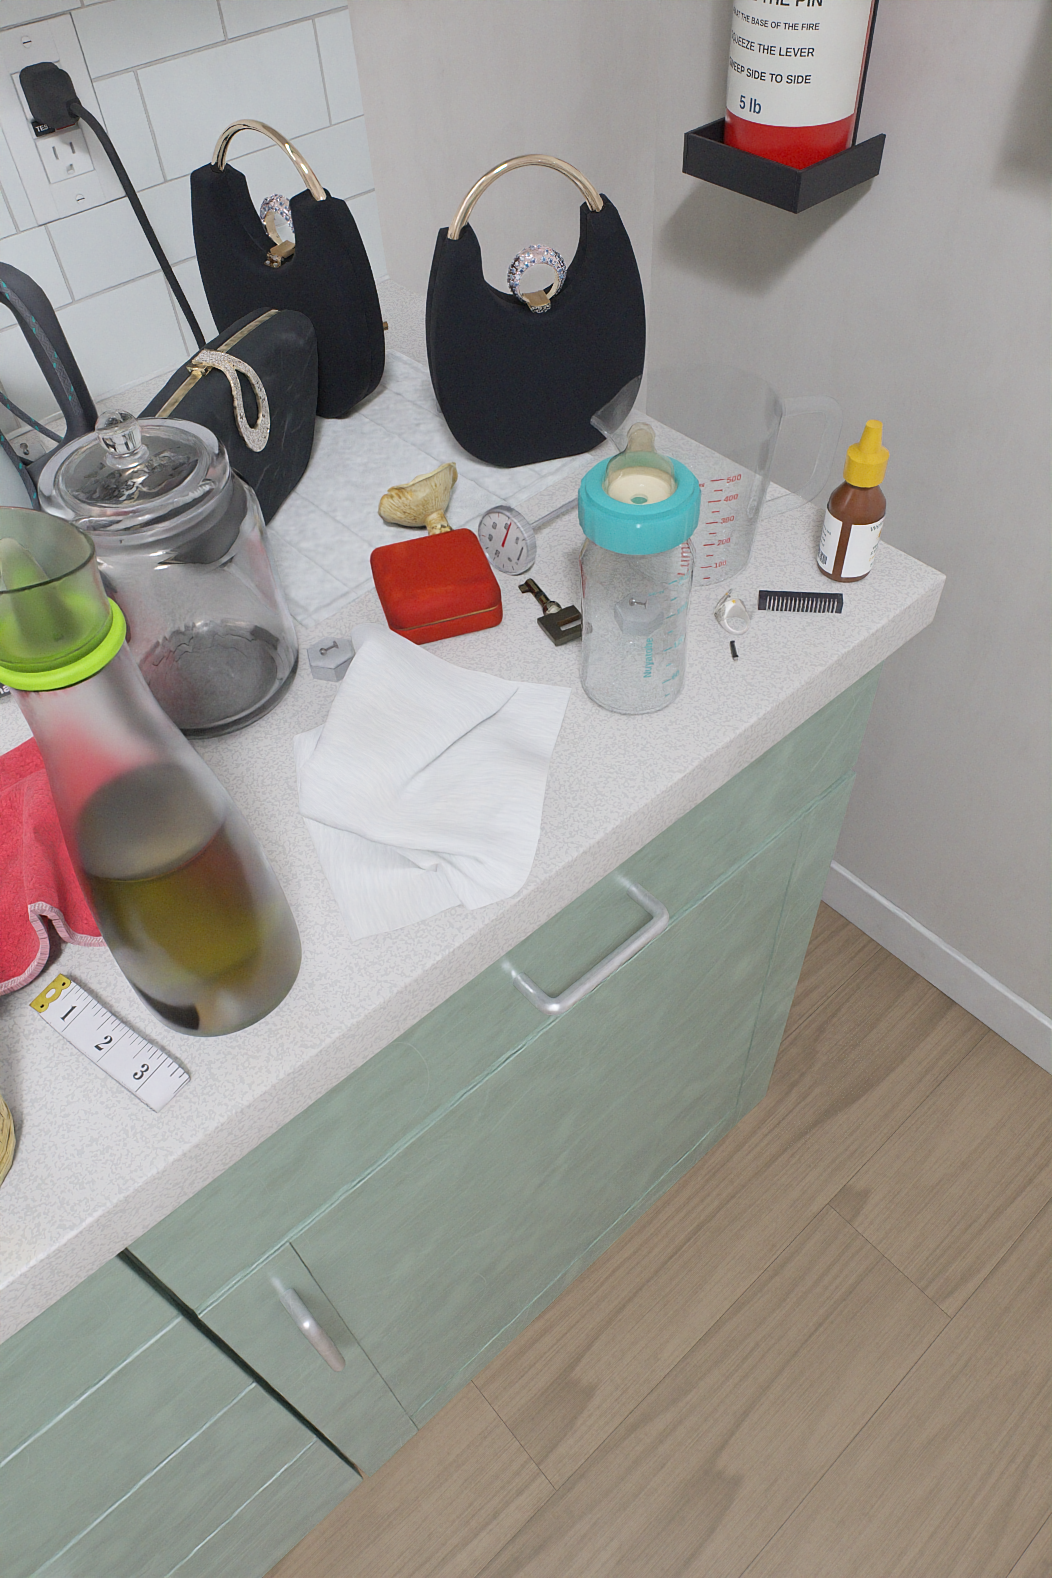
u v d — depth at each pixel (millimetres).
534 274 1098
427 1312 899
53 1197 451
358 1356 837
